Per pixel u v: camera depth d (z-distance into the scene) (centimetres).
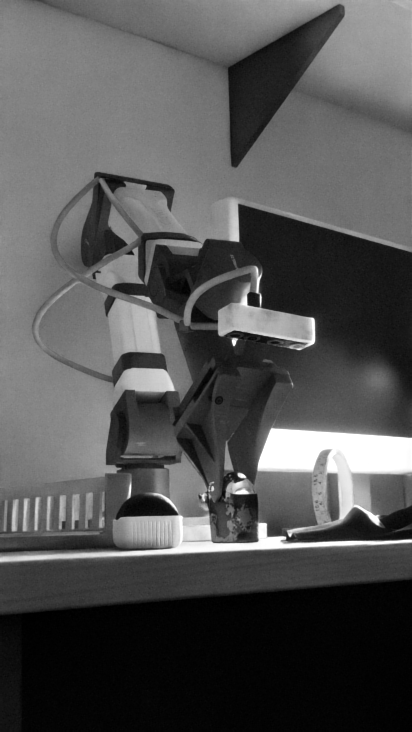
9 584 52.5
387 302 146.0
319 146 176.0
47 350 116.7
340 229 140.9
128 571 57.4
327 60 162.7
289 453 127.1
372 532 82.3
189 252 109.4
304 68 150.7
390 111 183.6
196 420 95.1
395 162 189.1
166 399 117.4
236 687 138.2
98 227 123.9
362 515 83.0
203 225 156.0
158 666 130.5
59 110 141.8
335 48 158.7
